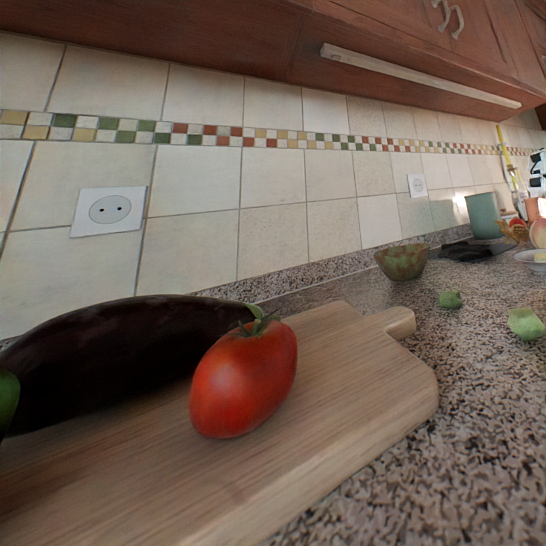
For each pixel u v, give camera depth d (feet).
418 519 0.347
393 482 0.400
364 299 1.324
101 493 0.400
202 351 0.724
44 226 1.236
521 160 4.577
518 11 4.162
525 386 0.553
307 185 2.080
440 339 0.805
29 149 1.289
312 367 0.661
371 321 0.893
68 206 1.301
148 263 1.400
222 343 0.523
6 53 1.353
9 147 1.254
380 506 0.370
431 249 2.559
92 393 0.568
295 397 0.554
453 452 0.432
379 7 1.804
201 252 1.547
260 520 0.351
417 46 1.932
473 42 2.617
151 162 1.552
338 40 1.866
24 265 1.166
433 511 0.353
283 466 0.396
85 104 1.466
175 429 0.515
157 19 1.462
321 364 0.669
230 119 1.903
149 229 1.447
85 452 0.492
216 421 0.442
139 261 1.387
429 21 2.207
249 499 0.356
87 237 1.304
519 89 2.966
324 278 1.875
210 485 0.384
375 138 2.689
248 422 0.458
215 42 1.699
